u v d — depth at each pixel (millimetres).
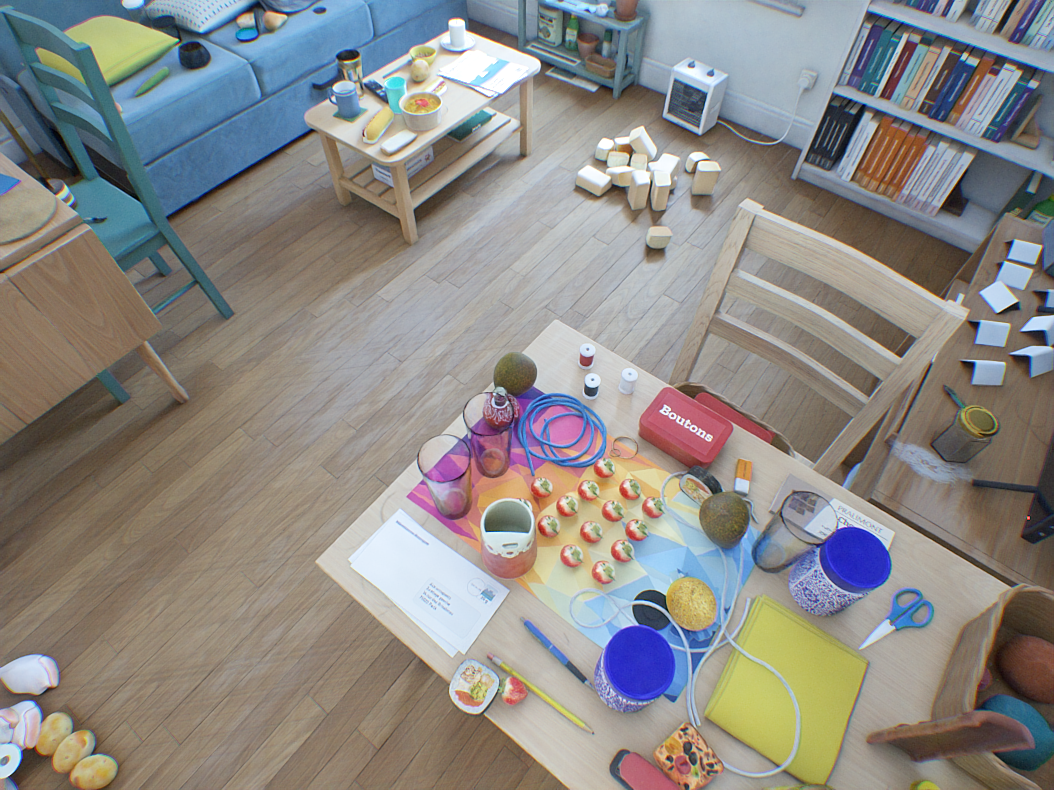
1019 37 1888
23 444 1873
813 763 761
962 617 883
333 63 2651
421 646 858
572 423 1064
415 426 1922
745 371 2052
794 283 2283
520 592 902
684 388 1356
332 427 1918
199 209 2498
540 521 933
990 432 1041
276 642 1557
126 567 1660
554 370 1130
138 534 1714
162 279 2273
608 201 2537
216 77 2275
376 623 1586
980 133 2107
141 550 1688
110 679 1499
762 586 909
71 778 1329
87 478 1810
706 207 2522
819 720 788
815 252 1051
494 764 1410
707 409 1027
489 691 806
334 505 1771
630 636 735
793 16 2425
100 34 2207
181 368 2042
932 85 2112
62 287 1387
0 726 1348
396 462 1851
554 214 2488
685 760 764
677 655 853
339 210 2495
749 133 2824
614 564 926
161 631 1567
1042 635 840
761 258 2356
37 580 1635
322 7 2570
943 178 2274
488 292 2244
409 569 917
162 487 1797
